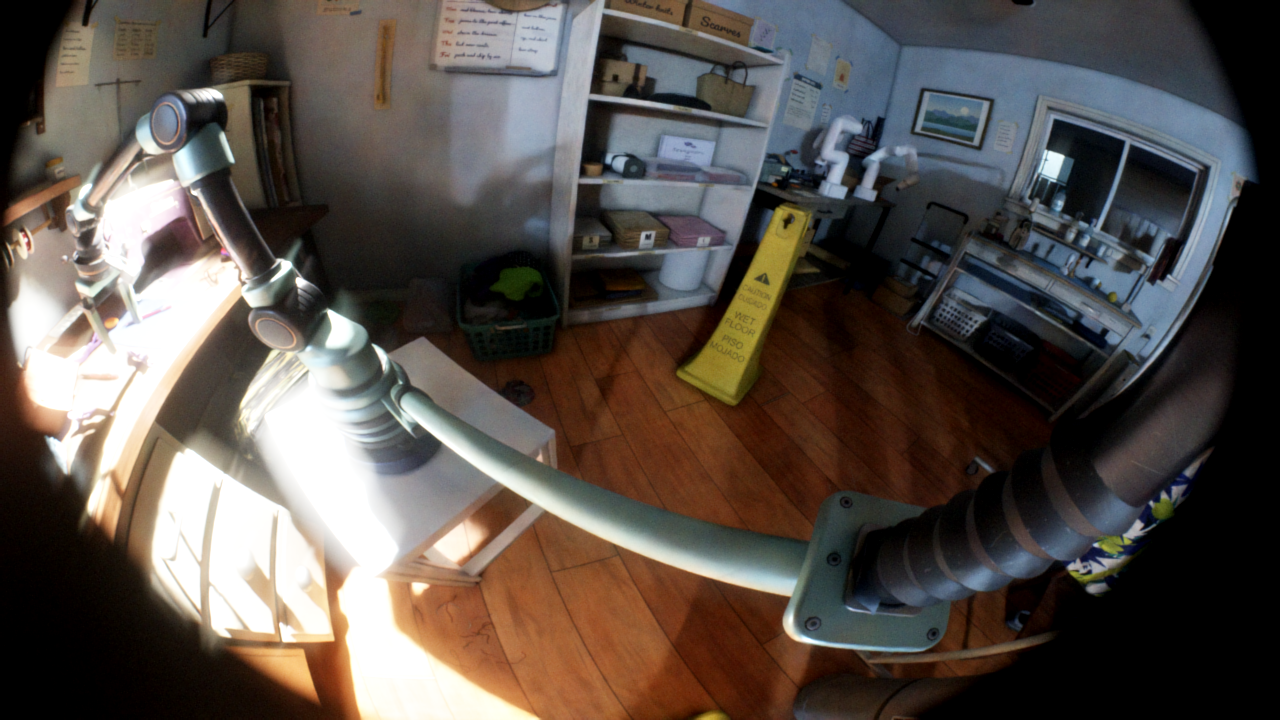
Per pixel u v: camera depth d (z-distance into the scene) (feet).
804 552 0.211
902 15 4.731
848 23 5.516
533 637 1.005
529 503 2.344
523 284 4.038
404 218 4.440
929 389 4.147
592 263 6.099
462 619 1.025
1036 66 3.418
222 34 1.702
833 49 5.757
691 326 5.616
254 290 0.653
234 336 2.581
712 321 5.826
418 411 0.731
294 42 2.466
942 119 6.009
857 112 7.010
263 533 0.662
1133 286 2.094
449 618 0.998
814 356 5.041
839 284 7.930
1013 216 4.774
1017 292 4.242
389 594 1.026
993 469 2.091
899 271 7.680
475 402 1.616
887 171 7.788
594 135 4.876
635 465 2.962
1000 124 4.688
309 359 0.807
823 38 5.519
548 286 4.827
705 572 0.233
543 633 1.061
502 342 4.046
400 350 1.853
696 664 0.818
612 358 4.623
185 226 1.306
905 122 7.006
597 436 3.289
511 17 3.566
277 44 2.346
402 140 3.887
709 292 6.120
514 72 3.853
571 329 5.138
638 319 5.641
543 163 4.924
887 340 5.582
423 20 3.143
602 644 1.019
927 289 6.463
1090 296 2.544
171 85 1.222
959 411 3.555
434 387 1.645
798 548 0.221
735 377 3.940
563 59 4.191
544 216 5.390
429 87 3.679
